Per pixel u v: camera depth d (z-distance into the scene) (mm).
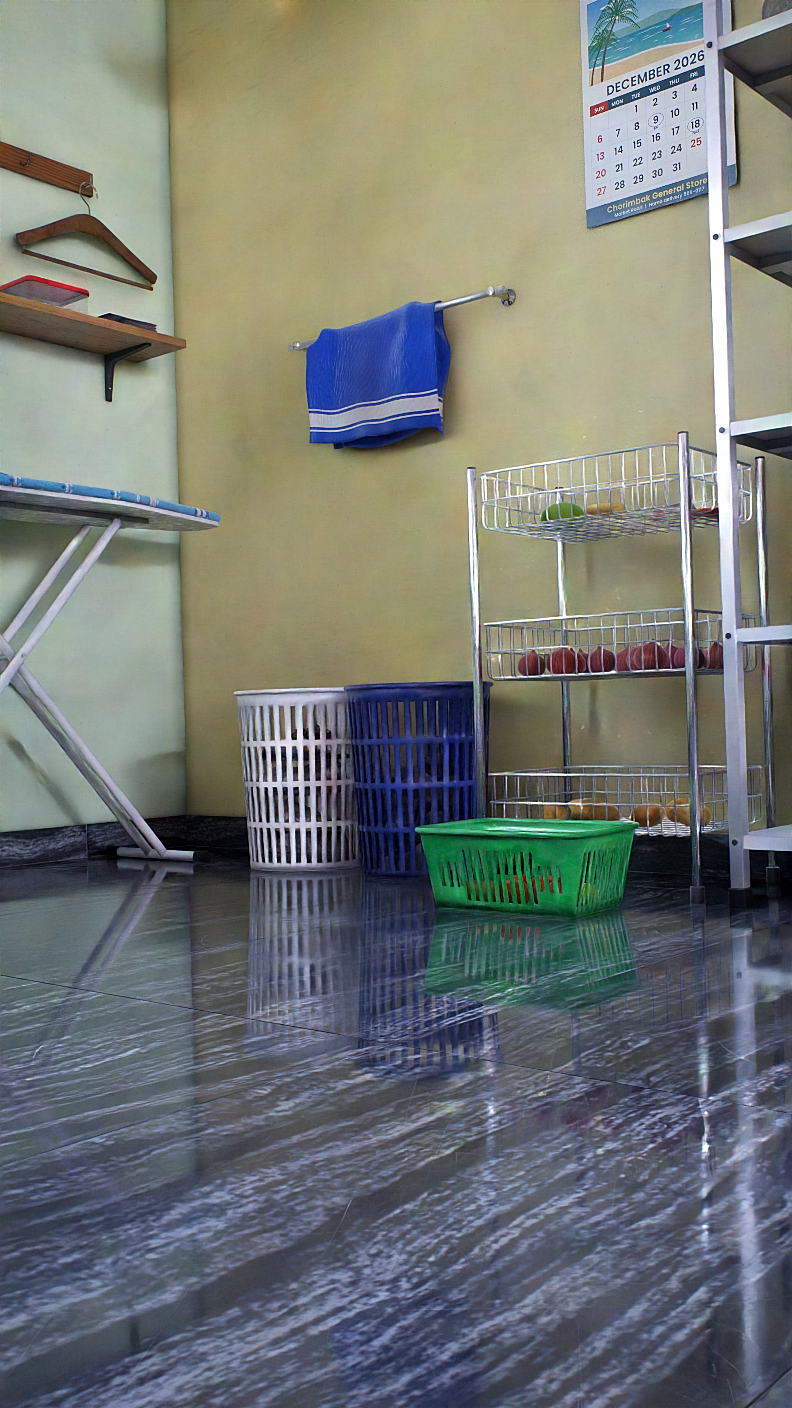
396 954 1883
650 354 2760
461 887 2285
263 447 3490
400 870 2751
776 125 2580
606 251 2825
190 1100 1180
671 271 2727
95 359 3508
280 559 3453
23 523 3326
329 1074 1254
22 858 3284
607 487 2770
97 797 3471
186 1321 743
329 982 1695
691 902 2298
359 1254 829
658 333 2747
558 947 1902
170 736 3661
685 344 2708
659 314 2746
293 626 3425
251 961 1861
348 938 2034
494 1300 758
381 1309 751
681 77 2699
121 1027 1475
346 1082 1224
